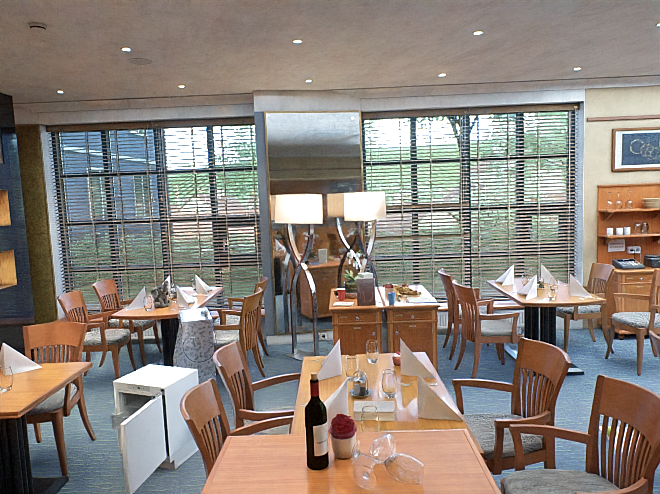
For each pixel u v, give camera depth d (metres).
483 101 6.023
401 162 6.241
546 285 5.282
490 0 3.327
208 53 4.279
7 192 5.498
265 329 6.350
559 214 6.289
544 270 5.394
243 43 4.039
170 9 3.263
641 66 5.406
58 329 3.797
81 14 3.291
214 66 4.705
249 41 3.994
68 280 6.483
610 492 1.857
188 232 6.383
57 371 3.166
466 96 6.021
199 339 4.034
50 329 3.791
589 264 6.196
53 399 3.400
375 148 6.231
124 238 6.399
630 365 4.975
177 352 4.205
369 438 1.902
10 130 5.588
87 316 5.192
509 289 5.150
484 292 6.402
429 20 3.669
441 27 3.838
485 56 4.733
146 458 3.061
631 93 5.984
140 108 6.103
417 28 3.839
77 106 6.083
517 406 2.930
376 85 5.818
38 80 4.978
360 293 4.428
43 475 3.377
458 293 4.732
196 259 6.413
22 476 2.998
